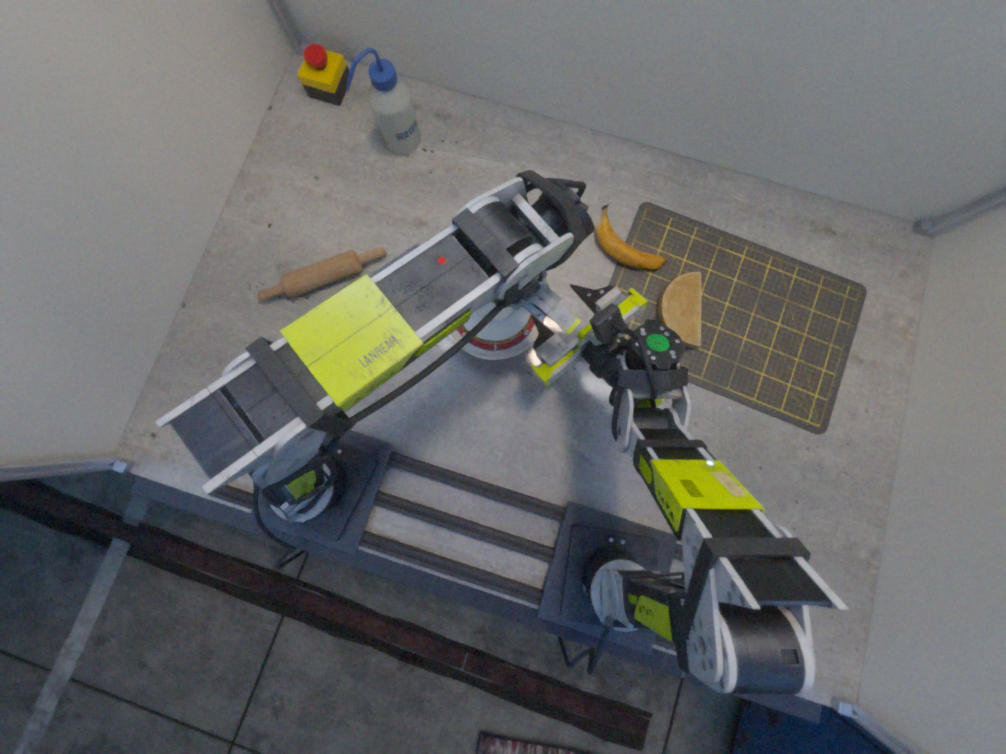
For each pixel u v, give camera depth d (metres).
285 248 0.801
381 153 0.833
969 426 0.652
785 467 0.747
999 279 0.675
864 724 0.649
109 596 1.523
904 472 0.730
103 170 0.584
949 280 0.756
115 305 0.660
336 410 0.321
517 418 0.756
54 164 0.527
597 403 0.761
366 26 0.772
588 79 0.736
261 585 1.530
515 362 0.772
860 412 0.763
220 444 0.283
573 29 0.658
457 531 0.707
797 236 0.814
